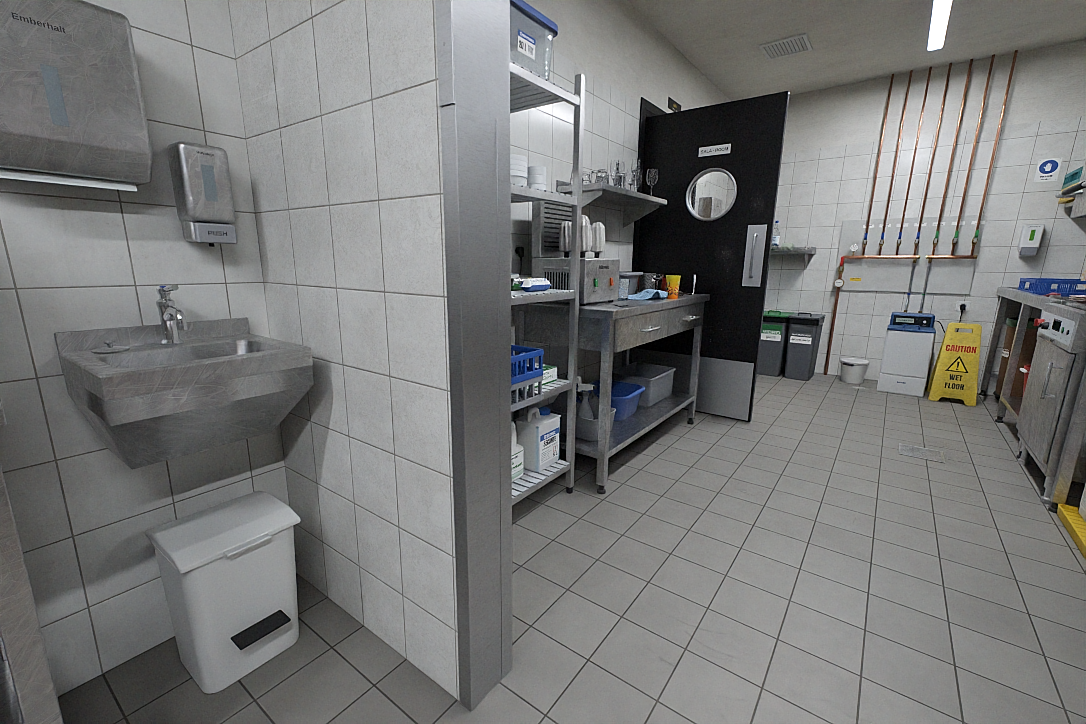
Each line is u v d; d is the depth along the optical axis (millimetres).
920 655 1334
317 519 1480
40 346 1078
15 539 670
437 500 1092
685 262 3260
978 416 3405
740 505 2125
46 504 1122
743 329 3107
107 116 1018
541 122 2367
